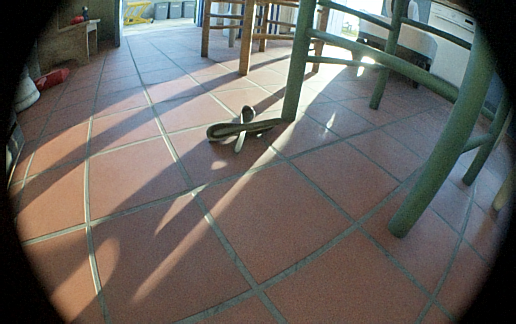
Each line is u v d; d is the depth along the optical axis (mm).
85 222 223
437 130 634
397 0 439
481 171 459
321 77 854
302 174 358
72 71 787
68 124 400
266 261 232
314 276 220
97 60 934
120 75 691
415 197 233
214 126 390
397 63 229
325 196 323
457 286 190
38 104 484
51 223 202
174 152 364
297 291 205
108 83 622
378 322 171
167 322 158
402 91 976
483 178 428
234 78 704
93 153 333
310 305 192
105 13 1559
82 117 430
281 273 221
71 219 219
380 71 587
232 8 1041
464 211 315
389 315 176
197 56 941
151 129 413
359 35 1210
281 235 262
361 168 390
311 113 549
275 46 1369
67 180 270
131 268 195
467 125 158
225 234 254
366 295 200
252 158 376
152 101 517
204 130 429
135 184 294
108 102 501
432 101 997
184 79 663
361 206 313
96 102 499
